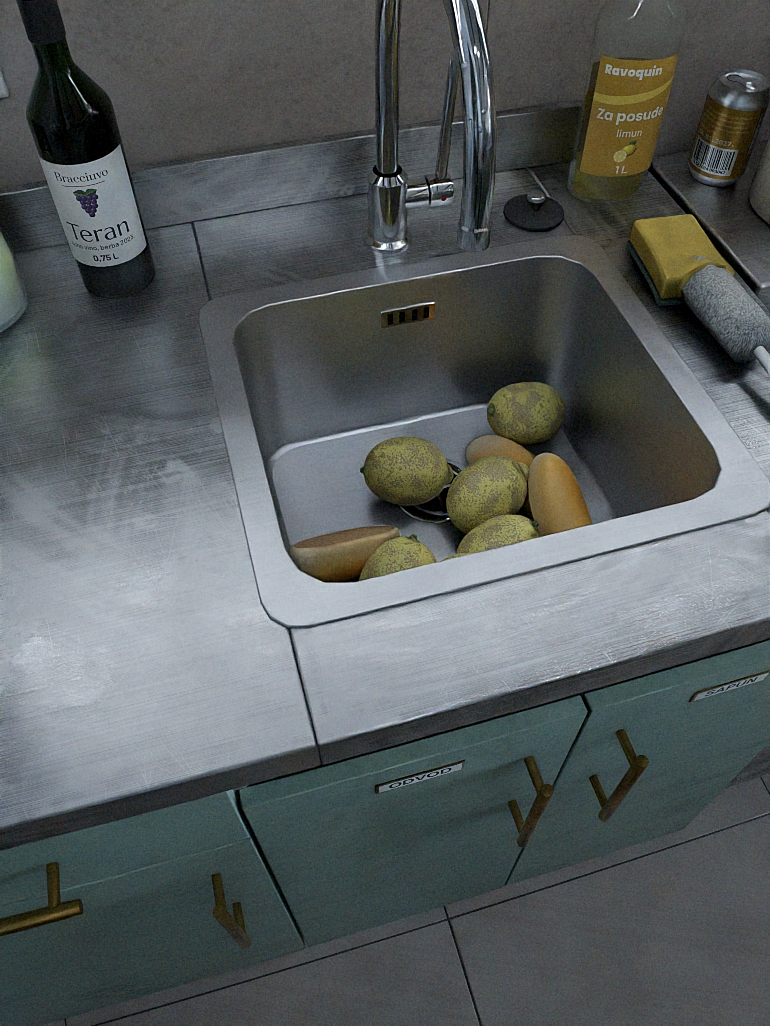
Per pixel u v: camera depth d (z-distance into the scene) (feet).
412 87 2.899
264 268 2.836
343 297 2.766
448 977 4.128
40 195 2.760
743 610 2.028
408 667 1.938
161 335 2.631
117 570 2.098
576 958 4.177
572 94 3.094
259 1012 4.030
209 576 2.088
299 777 2.222
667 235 2.739
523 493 2.824
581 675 1.938
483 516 2.797
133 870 2.334
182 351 2.586
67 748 1.817
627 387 2.741
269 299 2.721
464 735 2.294
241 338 2.711
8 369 2.540
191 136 2.816
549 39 2.899
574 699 2.357
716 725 2.839
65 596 2.052
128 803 1.784
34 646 1.968
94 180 2.396
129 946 2.975
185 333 2.636
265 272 2.822
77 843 2.038
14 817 1.725
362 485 3.093
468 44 1.754
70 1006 3.529
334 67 2.767
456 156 3.093
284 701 1.886
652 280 2.743
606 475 3.017
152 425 2.397
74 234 2.545
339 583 2.064
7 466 2.305
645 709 2.465
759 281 2.803
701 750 3.051
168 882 2.492
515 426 3.038
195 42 2.581
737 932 4.242
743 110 2.879
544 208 3.007
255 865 2.598
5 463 2.311
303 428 3.174
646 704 2.430
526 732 2.318
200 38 2.576
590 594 2.057
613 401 2.854
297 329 2.812
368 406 3.182
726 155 3.019
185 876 2.490
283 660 1.948
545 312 3.053
